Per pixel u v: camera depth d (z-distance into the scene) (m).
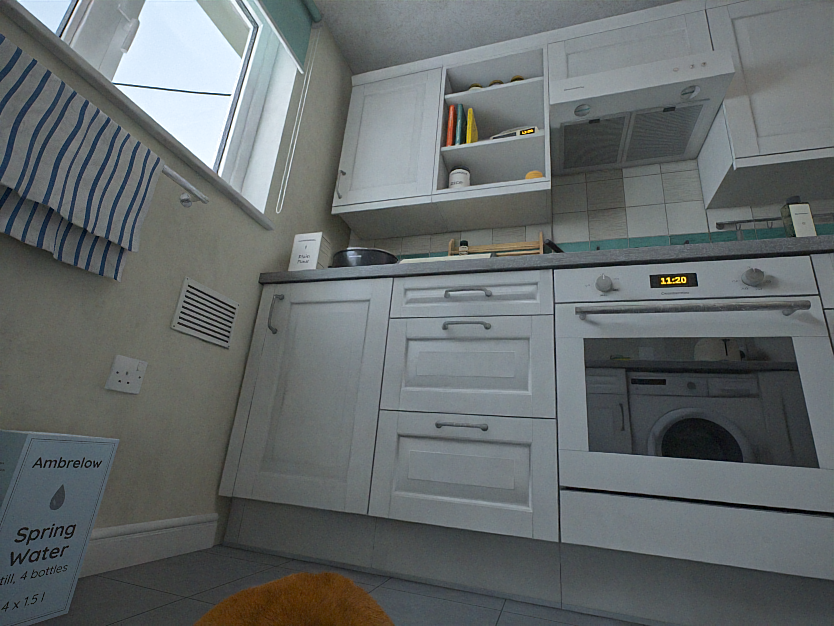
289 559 1.209
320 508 1.181
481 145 1.777
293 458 1.258
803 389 0.930
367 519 1.197
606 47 1.737
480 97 1.904
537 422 1.080
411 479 1.132
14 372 0.826
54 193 0.821
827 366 0.931
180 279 1.201
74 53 0.912
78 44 1.074
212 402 1.303
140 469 1.072
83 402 0.946
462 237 2.000
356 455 1.199
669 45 1.640
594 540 0.958
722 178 1.520
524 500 1.035
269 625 0.348
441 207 1.837
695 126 1.608
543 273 1.208
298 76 1.794
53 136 0.833
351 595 0.444
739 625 0.887
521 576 1.036
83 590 0.848
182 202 1.207
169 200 1.172
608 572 0.986
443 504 1.084
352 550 1.181
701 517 0.913
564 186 1.924
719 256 1.070
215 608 0.399
